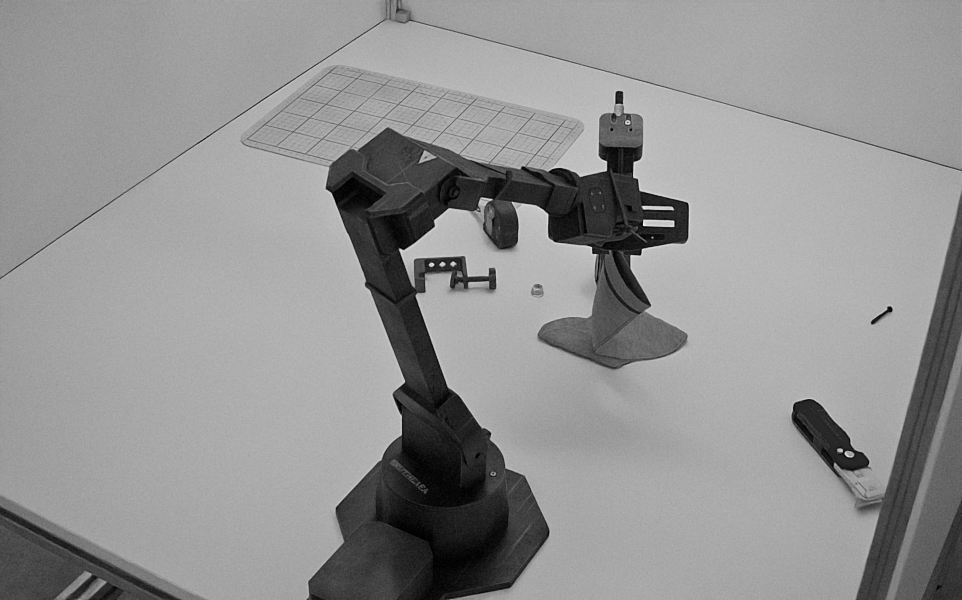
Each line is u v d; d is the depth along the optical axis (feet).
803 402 5.280
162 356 5.509
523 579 4.598
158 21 6.351
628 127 4.965
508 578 4.558
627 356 5.579
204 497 4.865
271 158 6.804
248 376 5.426
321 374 5.451
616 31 7.537
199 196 6.500
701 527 4.818
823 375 5.533
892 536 3.009
